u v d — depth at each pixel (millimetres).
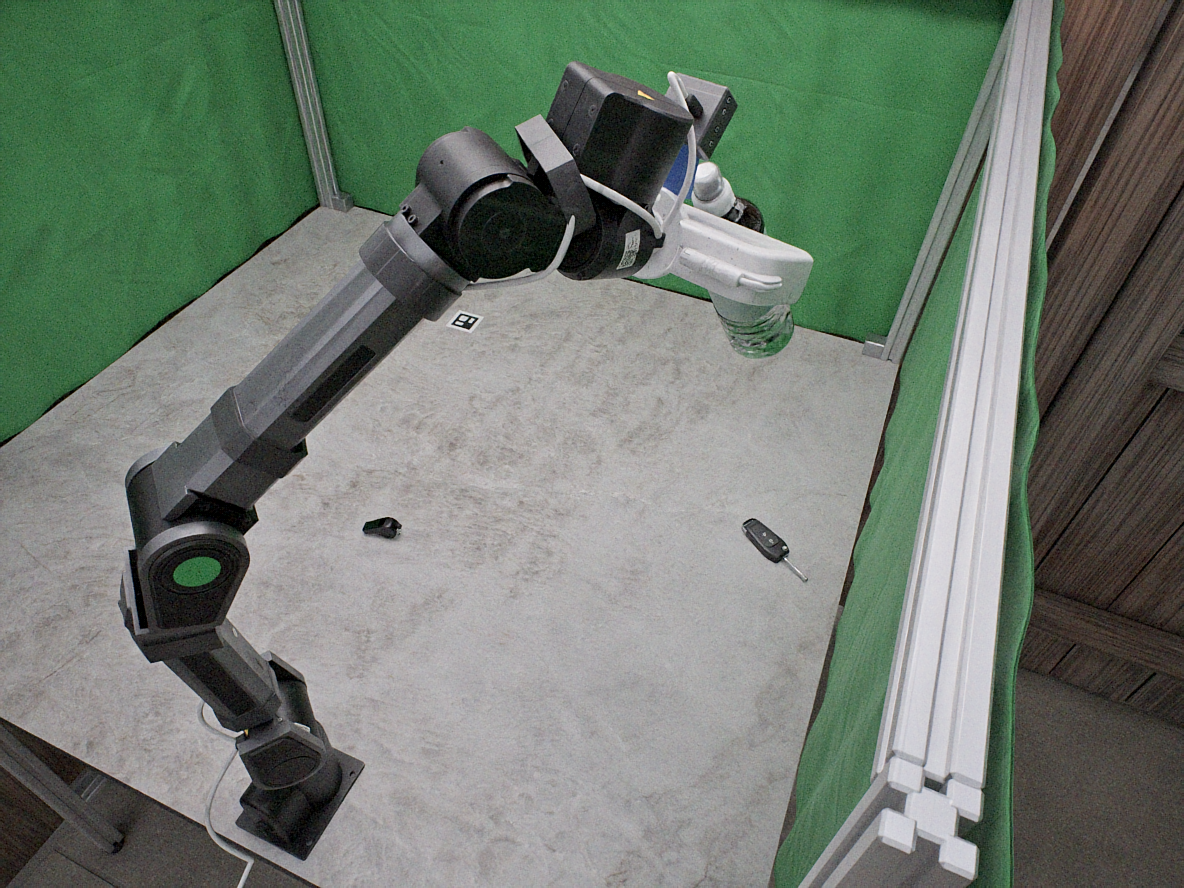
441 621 938
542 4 1174
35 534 1007
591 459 1123
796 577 995
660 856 768
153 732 837
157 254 1262
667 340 1311
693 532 1039
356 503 1056
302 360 460
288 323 1313
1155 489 1410
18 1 959
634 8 1125
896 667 316
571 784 813
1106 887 1543
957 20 981
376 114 1415
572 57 1204
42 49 1002
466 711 863
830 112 1111
